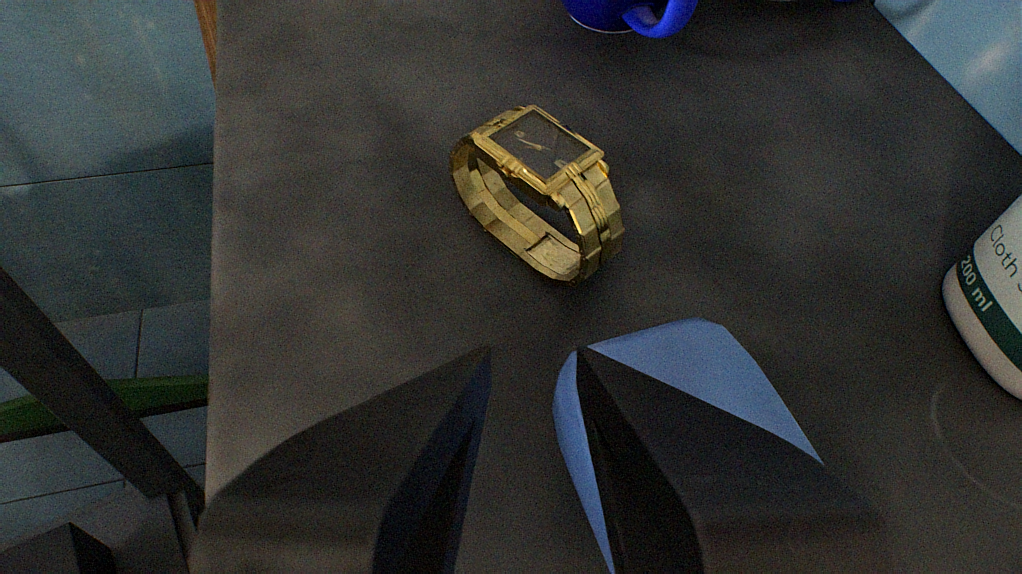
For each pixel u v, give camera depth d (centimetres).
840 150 31.0
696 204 28.5
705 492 7.5
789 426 16.8
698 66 34.3
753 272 26.5
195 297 114.0
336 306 24.6
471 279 25.6
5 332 52.5
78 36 75.1
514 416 22.3
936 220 28.6
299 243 26.3
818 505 7.1
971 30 33.1
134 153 88.7
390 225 27.0
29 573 65.8
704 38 35.8
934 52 35.3
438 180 28.7
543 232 26.9
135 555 76.6
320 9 35.7
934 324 25.4
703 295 25.7
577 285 25.7
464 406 11.6
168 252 104.3
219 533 7.1
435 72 33.0
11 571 65.9
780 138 31.3
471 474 12.7
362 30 34.8
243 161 28.8
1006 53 31.6
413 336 24.0
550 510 20.5
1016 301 22.4
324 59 33.2
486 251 26.5
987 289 23.5
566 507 20.6
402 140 30.0
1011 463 22.2
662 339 18.2
